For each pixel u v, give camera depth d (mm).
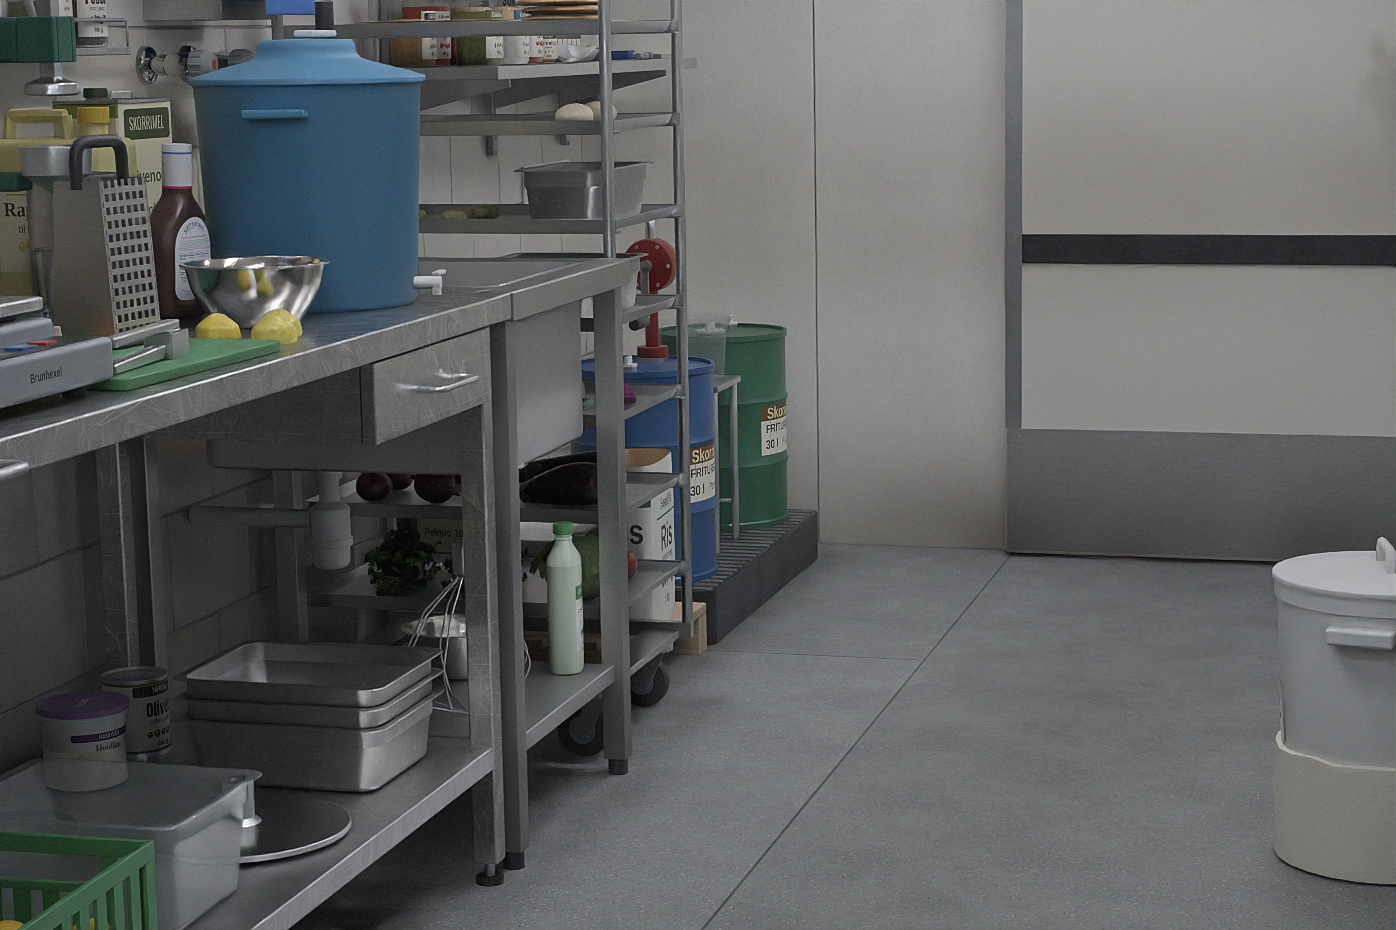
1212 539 6396
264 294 3485
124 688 3984
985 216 6512
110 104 3875
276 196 3681
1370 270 6201
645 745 4858
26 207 3763
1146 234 6322
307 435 3534
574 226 4623
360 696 3748
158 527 4245
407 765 3889
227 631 4682
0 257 3788
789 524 6378
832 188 6603
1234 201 6259
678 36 4957
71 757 3809
